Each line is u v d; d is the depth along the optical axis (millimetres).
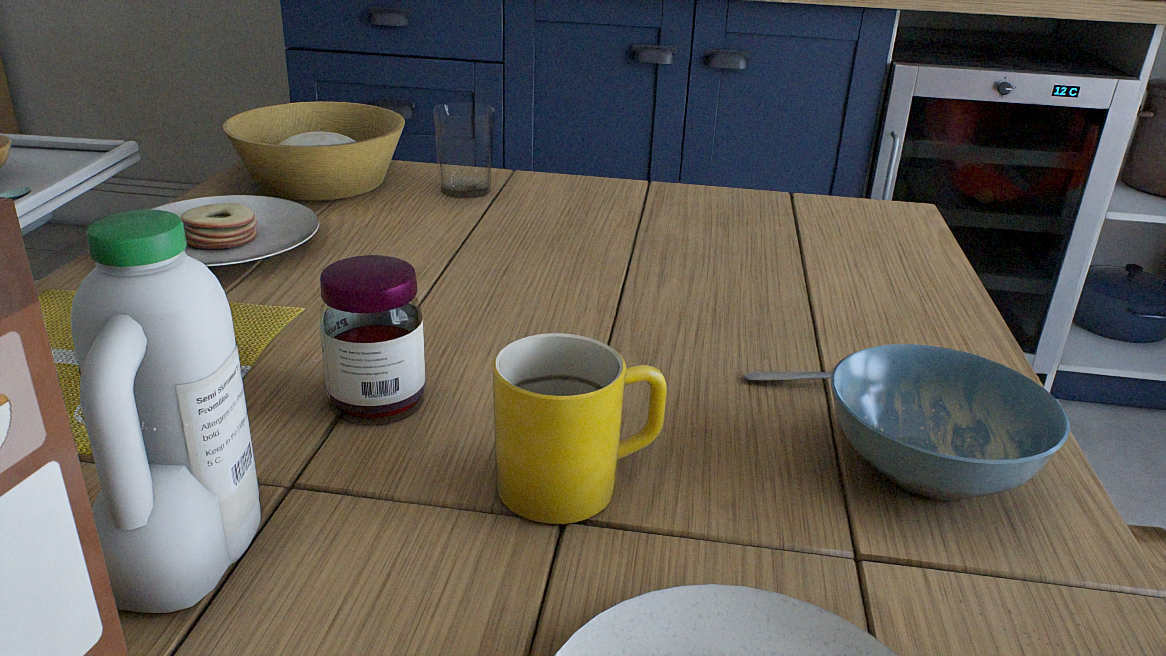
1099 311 2242
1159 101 2019
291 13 2008
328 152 1025
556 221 1049
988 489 562
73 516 332
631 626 479
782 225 1064
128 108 2789
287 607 502
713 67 1926
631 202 1116
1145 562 561
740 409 701
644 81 1966
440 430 661
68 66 2757
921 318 856
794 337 812
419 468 619
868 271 951
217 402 482
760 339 806
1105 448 2030
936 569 553
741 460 641
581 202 1110
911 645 494
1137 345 2224
